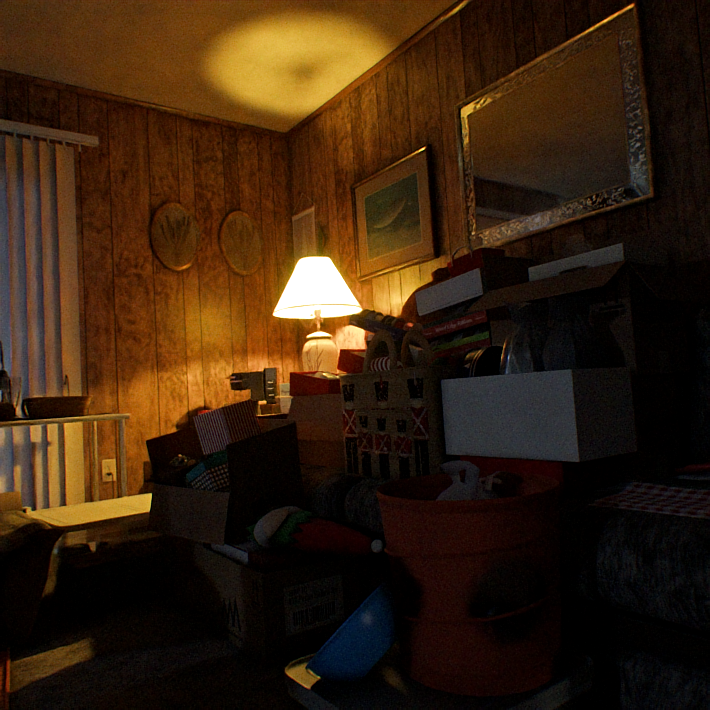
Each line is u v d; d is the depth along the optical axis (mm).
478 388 1598
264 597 1585
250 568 1656
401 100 3193
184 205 3687
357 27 2979
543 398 1434
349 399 2001
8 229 3033
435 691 1083
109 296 3388
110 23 2831
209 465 1862
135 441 3399
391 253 3254
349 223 3580
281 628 1603
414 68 3109
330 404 2269
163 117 3659
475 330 2032
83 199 3354
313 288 3108
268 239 3999
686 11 2024
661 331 1613
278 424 2057
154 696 1457
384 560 1815
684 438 1705
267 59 3210
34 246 3106
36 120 3251
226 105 3679
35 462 3018
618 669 1183
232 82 3419
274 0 2740
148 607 2108
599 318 1607
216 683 1504
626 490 1373
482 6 2738
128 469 3365
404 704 1044
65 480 3094
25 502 2983
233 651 1690
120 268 3436
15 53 3020
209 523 1813
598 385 1427
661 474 1575
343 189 3626
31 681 1579
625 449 1467
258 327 3901
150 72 3266
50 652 1761
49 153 3187
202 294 3703
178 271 3613
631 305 1540
